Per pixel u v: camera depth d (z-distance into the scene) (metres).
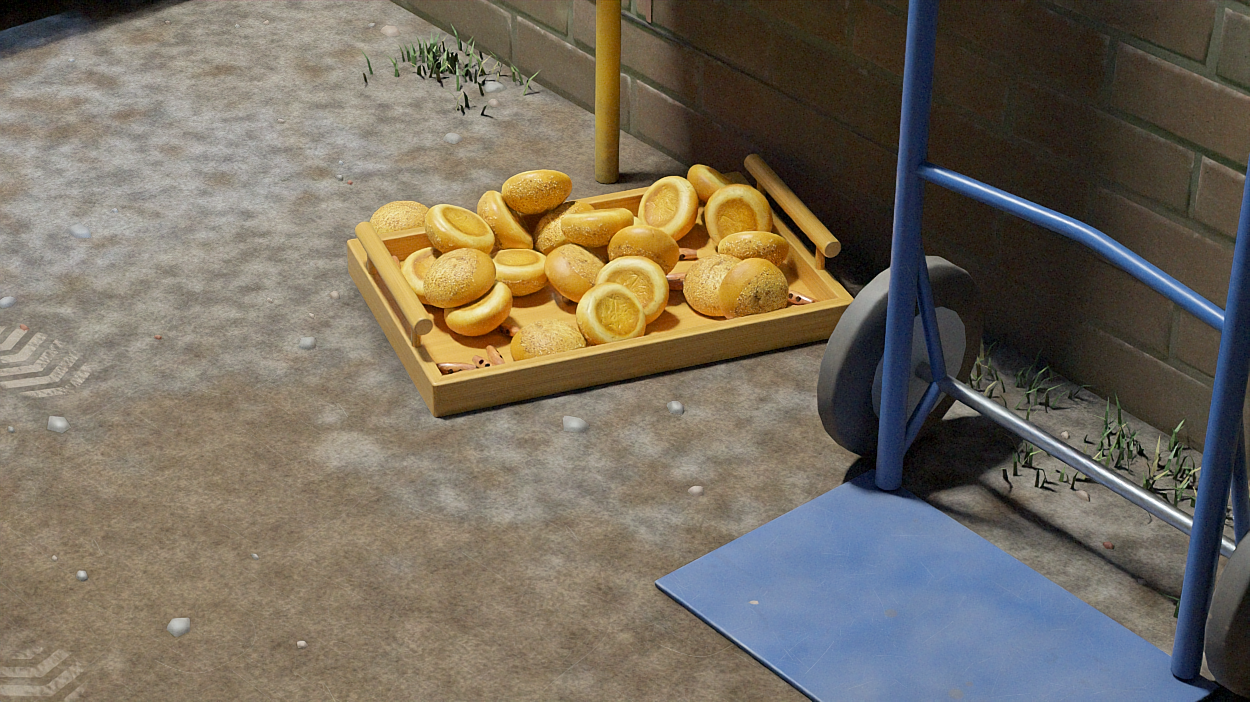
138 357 2.557
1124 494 2.203
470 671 2.148
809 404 2.500
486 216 2.668
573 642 2.183
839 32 2.637
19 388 2.507
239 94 3.055
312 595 2.233
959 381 2.341
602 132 2.843
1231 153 2.281
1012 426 2.287
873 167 2.664
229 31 3.203
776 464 2.412
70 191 2.846
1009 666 2.151
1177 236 2.366
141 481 2.376
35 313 2.626
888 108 2.615
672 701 2.119
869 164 2.667
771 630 2.190
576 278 2.607
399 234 2.697
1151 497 2.187
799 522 2.321
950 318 2.369
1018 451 2.436
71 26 3.210
